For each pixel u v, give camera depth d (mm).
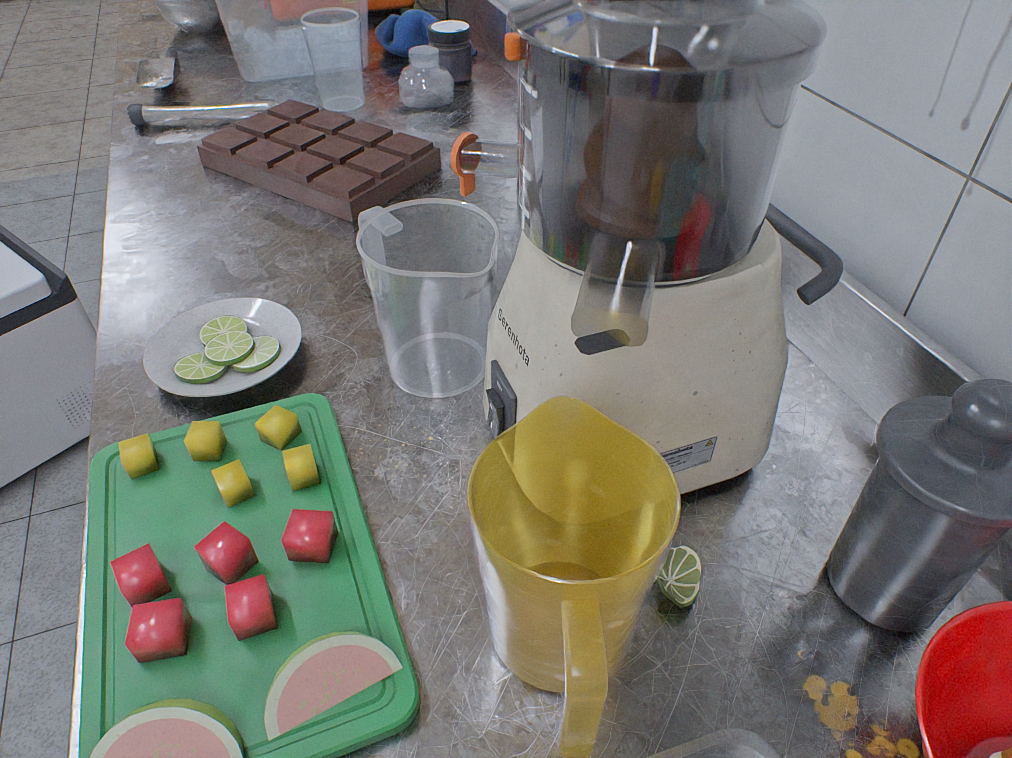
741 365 466
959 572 416
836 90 598
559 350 444
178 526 518
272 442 570
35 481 1594
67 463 1632
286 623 462
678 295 413
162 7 1332
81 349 1561
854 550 456
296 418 574
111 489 546
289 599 474
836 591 483
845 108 594
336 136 967
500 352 508
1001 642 412
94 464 562
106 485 547
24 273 1446
